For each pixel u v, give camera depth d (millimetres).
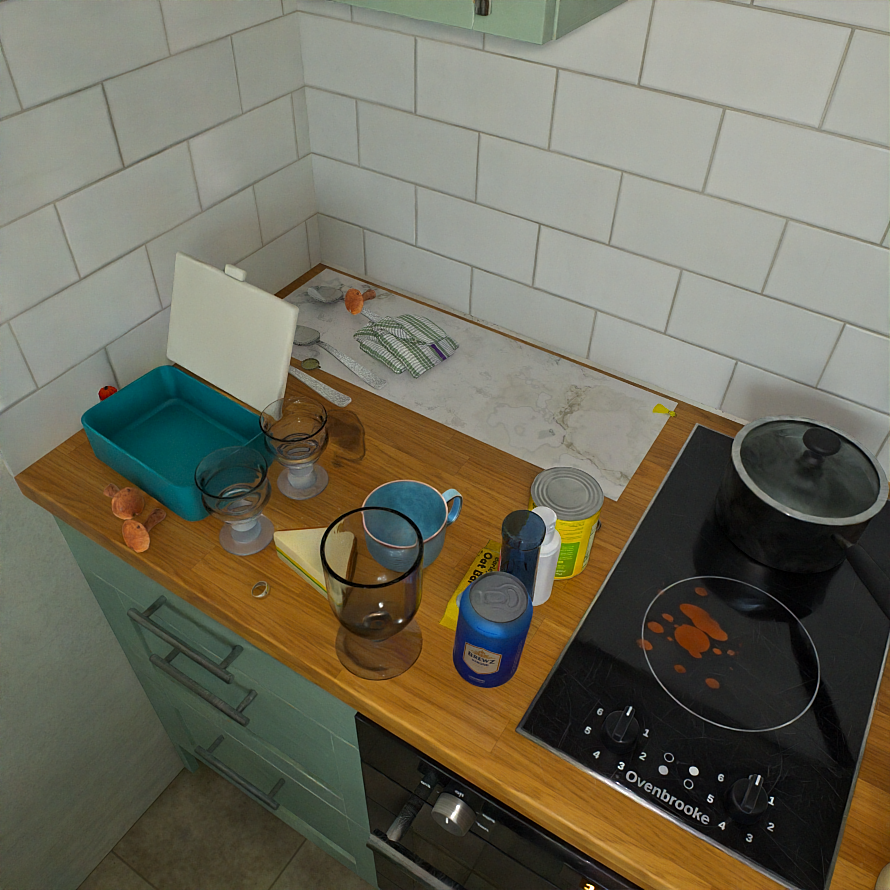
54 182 823
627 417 1034
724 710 730
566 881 734
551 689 743
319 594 822
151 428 992
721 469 962
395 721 726
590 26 835
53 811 1264
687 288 963
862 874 631
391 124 1056
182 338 968
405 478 946
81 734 1251
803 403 970
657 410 1041
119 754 1367
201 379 1071
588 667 761
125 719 1342
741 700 738
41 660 1105
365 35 994
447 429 1010
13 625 1033
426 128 1030
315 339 1123
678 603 817
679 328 1004
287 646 776
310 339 1133
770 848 640
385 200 1144
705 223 900
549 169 968
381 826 963
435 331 1110
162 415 1010
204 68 933
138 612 929
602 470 962
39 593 1052
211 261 1076
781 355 948
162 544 863
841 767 692
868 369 897
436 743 708
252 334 898
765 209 852
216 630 918
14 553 987
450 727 719
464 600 687
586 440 1000
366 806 1024
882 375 892
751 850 639
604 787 682
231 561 849
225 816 1518
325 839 1296
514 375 1092
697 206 893
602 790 680
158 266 997
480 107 968
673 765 691
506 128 966
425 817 846
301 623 795
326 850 1324
